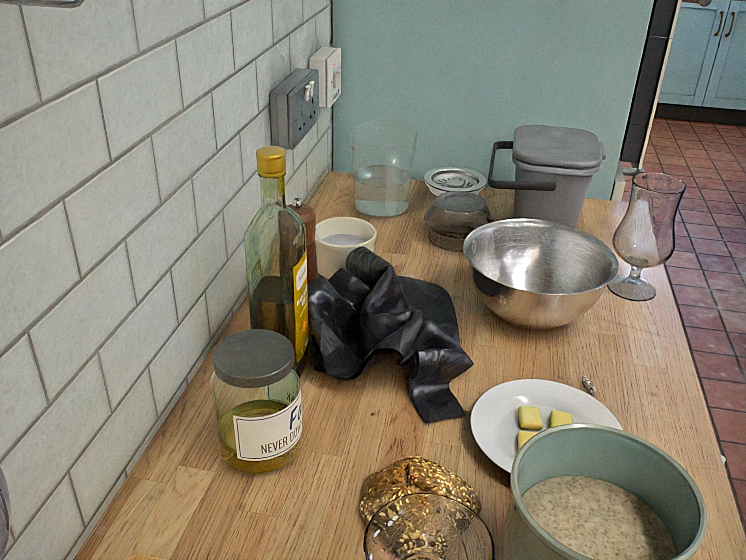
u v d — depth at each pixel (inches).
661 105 182.01
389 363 35.69
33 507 22.57
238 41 34.54
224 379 26.89
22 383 21.23
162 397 31.16
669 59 173.67
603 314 40.01
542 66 51.35
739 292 110.52
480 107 53.83
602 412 31.95
